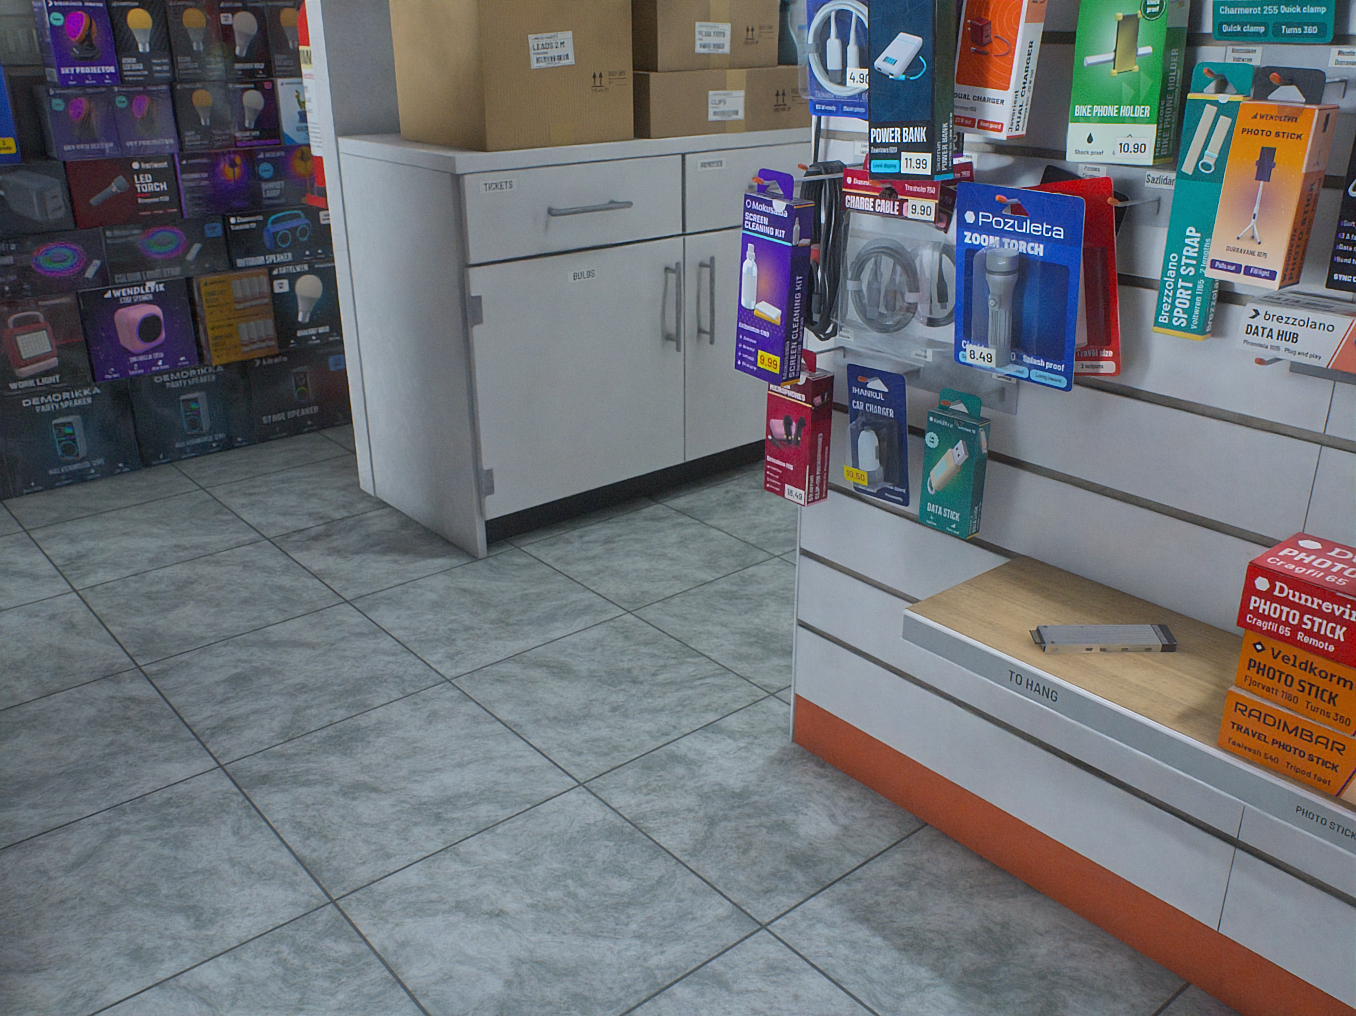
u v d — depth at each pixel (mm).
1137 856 1210
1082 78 983
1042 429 1170
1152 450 1085
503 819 1449
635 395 2240
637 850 1394
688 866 1368
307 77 2294
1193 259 970
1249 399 1004
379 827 1435
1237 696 876
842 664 1482
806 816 1453
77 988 1198
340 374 2797
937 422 1162
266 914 1296
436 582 2054
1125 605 1114
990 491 1238
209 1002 1181
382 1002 1180
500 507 2114
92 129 2316
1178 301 989
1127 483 1113
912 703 1405
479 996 1187
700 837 1416
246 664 1796
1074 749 1238
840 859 1379
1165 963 1219
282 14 2481
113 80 2311
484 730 1629
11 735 1620
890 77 966
